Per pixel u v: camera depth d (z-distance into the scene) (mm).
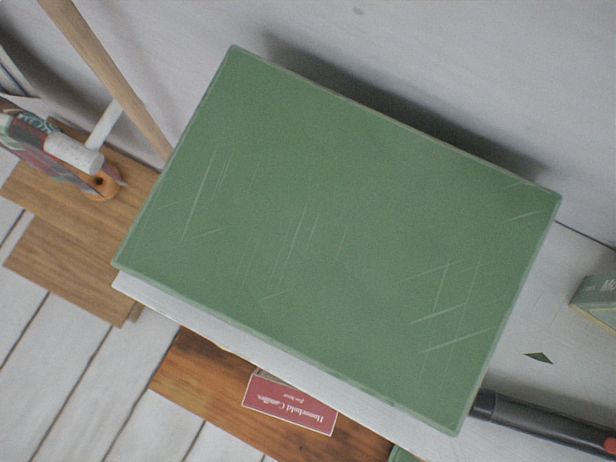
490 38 313
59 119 1530
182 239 380
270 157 389
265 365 476
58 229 1646
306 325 372
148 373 1801
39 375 1800
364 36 374
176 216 383
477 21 305
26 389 1794
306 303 374
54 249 1637
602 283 450
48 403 1788
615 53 278
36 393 1792
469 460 465
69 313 1829
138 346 1813
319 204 384
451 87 378
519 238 381
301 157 389
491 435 468
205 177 387
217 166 388
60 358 1808
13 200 1434
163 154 843
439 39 336
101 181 1442
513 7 283
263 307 374
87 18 628
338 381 474
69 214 1429
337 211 383
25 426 1777
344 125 393
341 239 381
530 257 379
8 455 1765
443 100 399
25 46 914
